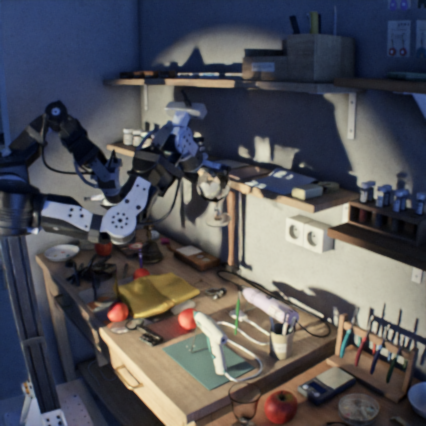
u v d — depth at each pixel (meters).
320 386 0.956
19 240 1.006
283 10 1.105
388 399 0.921
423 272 0.942
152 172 0.878
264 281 1.397
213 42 1.357
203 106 0.945
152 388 0.982
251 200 1.369
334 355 1.072
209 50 1.381
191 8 1.409
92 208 1.784
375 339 0.970
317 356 1.105
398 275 0.998
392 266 1.007
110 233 0.838
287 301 1.321
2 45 1.422
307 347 1.096
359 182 1.038
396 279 1.004
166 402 0.936
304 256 1.235
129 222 0.845
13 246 0.993
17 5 1.407
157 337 1.127
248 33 1.227
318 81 0.902
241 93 1.305
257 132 1.286
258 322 1.215
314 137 1.121
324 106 1.074
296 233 1.204
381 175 0.985
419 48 0.770
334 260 1.149
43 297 1.740
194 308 1.293
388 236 0.863
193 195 1.621
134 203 0.857
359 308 1.110
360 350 0.979
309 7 1.037
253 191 1.094
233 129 1.369
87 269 1.463
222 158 1.429
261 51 1.072
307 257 1.226
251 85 1.022
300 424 0.868
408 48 0.791
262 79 1.011
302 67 0.910
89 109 1.674
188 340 1.134
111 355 1.229
